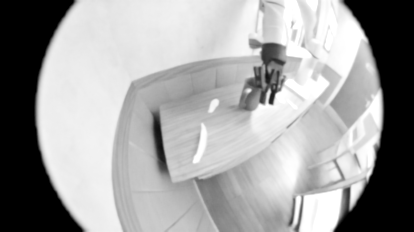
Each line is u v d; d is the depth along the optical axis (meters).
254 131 0.302
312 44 0.275
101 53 0.113
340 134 0.858
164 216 0.142
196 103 0.394
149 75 0.296
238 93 0.431
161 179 0.254
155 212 0.127
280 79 0.224
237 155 0.254
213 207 0.639
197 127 0.320
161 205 0.166
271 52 0.185
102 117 0.116
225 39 0.311
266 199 0.628
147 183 0.173
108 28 0.115
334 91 0.961
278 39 0.163
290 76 0.579
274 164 0.867
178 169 0.231
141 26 0.176
